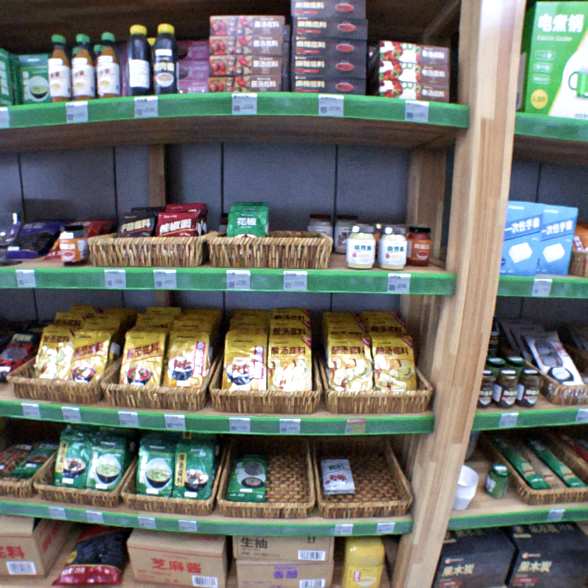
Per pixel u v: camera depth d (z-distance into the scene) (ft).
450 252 2.942
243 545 3.801
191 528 3.484
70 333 3.648
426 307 3.785
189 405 3.174
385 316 4.124
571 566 3.780
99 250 2.841
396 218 4.189
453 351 2.882
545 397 3.383
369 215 4.183
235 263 2.870
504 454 4.202
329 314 4.214
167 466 3.784
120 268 2.821
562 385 3.147
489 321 2.818
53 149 3.770
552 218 2.919
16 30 3.196
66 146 3.645
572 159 3.490
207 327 3.773
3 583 3.854
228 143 3.987
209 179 4.087
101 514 3.461
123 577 4.036
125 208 4.163
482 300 2.774
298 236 3.595
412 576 3.553
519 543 3.829
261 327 3.893
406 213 4.121
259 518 3.526
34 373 3.477
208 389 3.439
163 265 2.880
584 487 3.450
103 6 2.865
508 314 4.477
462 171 2.682
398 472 4.278
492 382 3.186
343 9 2.391
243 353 3.560
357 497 3.810
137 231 3.122
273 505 3.434
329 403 3.191
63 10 2.895
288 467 4.313
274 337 3.611
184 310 4.473
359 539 3.870
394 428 3.175
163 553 3.809
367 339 3.614
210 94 2.500
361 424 3.156
